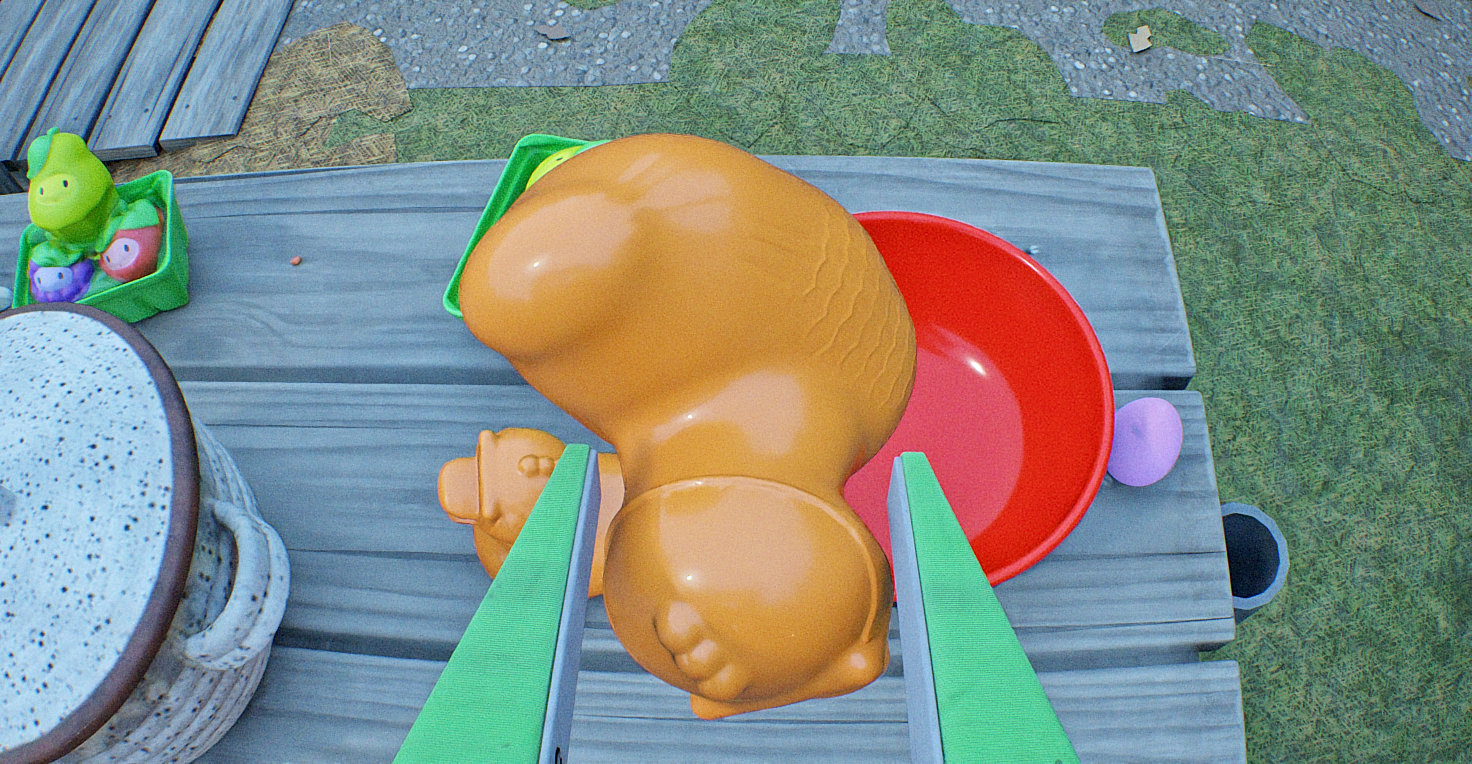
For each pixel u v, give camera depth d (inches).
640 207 6.29
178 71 55.32
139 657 12.46
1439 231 47.48
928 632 5.65
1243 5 55.36
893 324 7.61
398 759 4.86
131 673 12.37
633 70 53.37
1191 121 50.91
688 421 7.03
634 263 6.23
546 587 5.82
